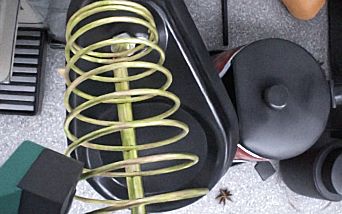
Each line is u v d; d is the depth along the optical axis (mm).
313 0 488
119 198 199
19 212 61
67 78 100
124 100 117
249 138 301
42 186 61
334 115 524
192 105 172
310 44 553
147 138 188
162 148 191
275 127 302
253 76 303
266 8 546
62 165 69
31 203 60
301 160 457
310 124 308
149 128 185
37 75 483
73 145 82
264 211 527
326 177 413
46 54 486
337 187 402
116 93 82
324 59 555
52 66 496
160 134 187
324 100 313
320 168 425
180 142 190
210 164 194
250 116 302
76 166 71
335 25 528
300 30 552
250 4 542
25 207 60
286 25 549
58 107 494
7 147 481
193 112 177
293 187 488
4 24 289
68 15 163
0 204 55
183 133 99
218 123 178
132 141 115
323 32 558
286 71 306
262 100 302
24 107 453
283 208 532
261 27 542
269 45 309
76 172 69
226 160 189
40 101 471
